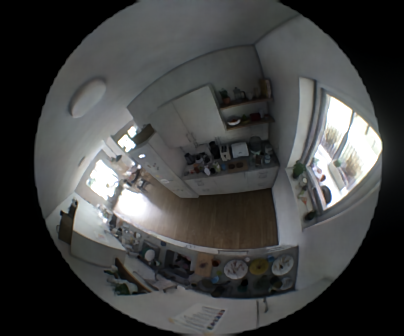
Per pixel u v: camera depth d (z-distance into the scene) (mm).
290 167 1031
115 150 3661
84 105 191
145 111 1473
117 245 560
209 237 1693
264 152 1560
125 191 4091
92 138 920
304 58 161
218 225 1825
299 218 622
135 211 2874
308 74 226
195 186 2060
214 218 1965
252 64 801
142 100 1302
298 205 711
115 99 639
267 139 1658
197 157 2122
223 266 683
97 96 259
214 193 2227
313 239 310
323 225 260
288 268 359
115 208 3459
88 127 513
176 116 1197
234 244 1432
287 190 1045
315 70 151
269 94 916
